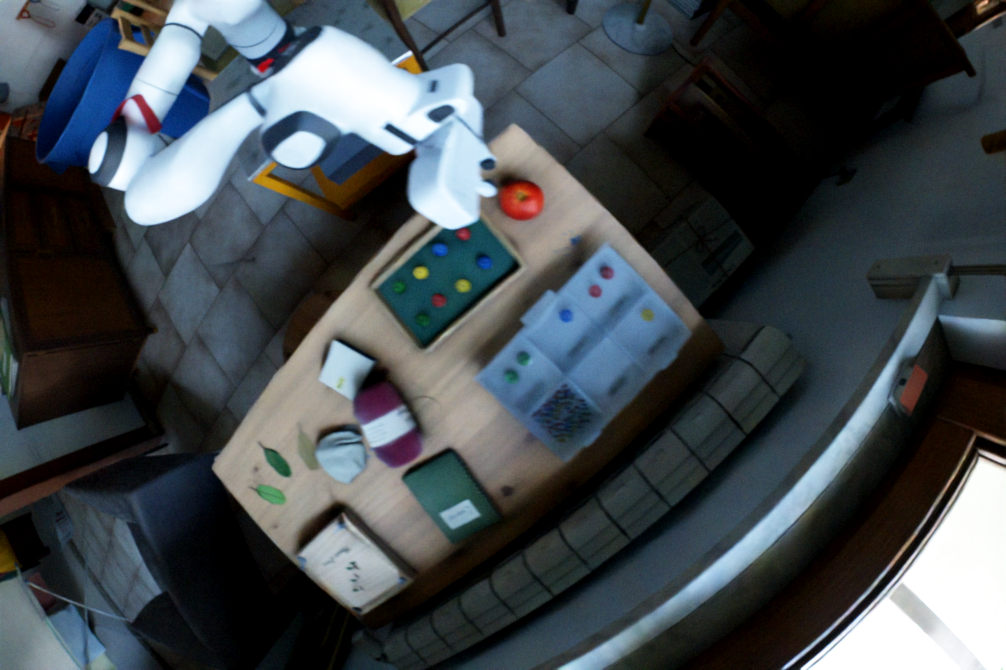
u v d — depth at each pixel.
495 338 0.654
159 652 1.811
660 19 1.205
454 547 0.693
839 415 0.398
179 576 0.824
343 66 0.307
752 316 0.959
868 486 0.379
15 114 0.703
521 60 1.282
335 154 1.106
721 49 1.217
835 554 0.364
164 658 1.815
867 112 0.910
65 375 0.888
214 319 1.444
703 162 1.210
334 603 1.346
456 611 0.653
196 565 0.912
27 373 0.662
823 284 0.736
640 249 0.627
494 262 0.636
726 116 0.976
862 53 0.663
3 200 0.599
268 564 1.543
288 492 0.706
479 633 0.632
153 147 0.438
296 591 1.541
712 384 0.634
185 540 0.908
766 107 1.231
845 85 0.880
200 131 0.400
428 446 0.677
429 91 0.373
